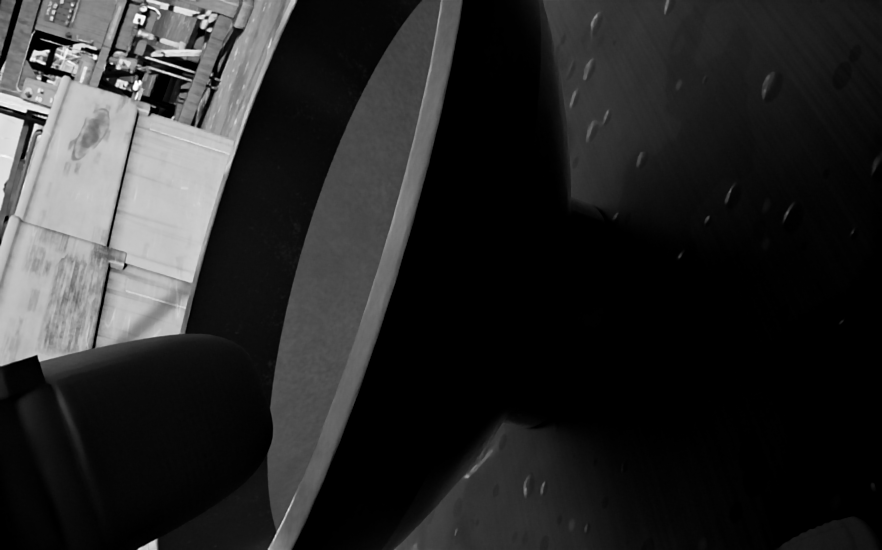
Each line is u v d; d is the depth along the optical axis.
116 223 3.709
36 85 8.499
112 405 0.120
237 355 0.138
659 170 0.238
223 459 0.131
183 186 4.022
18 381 0.114
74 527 0.116
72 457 0.117
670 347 0.216
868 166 0.172
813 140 0.189
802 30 0.199
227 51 9.083
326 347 0.305
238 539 0.267
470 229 0.167
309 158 0.317
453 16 0.162
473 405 0.188
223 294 0.324
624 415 0.225
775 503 0.173
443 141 0.157
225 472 0.131
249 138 0.325
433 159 0.155
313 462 0.166
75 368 0.121
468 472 0.288
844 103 0.182
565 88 0.296
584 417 0.240
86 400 0.118
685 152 0.230
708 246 0.213
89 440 0.117
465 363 0.178
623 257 0.243
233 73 8.239
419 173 0.156
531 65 0.184
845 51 0.185
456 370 0.176
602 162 0.265
